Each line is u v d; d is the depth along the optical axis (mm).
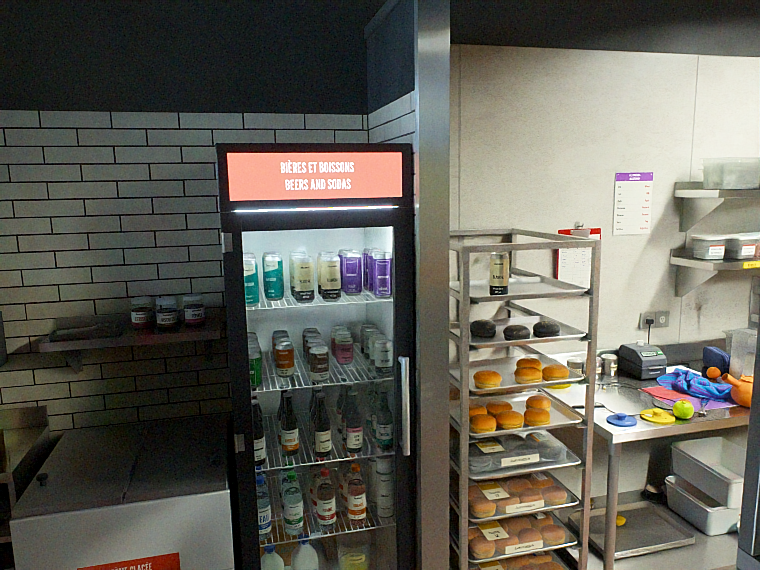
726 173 2972
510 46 2590
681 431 2276
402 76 1967
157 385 2440
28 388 2319
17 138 2174
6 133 2163
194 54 2277
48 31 2144
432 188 1871
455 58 2534
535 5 2585
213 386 2499
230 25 2292
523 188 2709
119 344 2146
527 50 2609
